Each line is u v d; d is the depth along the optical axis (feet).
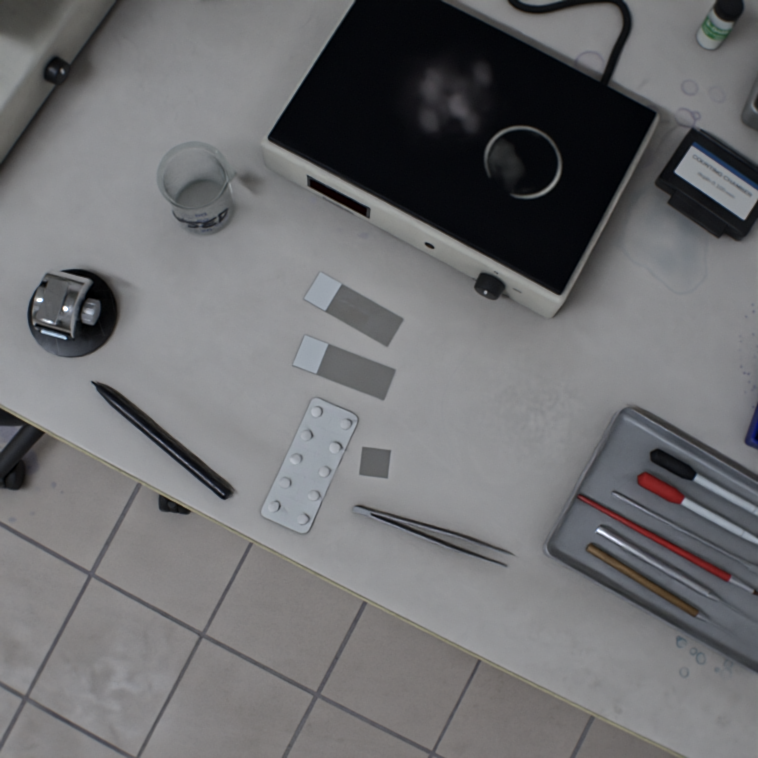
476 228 2.643
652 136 2.917
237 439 2.748
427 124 2.690
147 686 5.102
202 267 2.827
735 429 2.775
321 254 2.839
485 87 2.711
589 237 2.644
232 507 2.717
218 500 2.720
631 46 2.966
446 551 2.707
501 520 2.723
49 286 2.610
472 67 2.721
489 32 2.740
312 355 2.787
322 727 5.085
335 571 2.693
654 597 2.690
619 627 2.680
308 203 2.864
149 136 2.891
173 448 2.709
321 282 2.822
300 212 2.859
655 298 2.834
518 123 2.695
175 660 5.127
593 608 2.687
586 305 2.827
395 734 5.087
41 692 5.085
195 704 5.092
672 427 2.773
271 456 2.742
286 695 5.108
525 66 2.724
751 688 2.656
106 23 2.951
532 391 2.784
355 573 2.693
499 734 5.091
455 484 2.738
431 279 2.832
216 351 2.788
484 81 2.714
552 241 2.641
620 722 2.637
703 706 2.646
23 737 5.045
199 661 5.129
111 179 2.867
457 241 2.660
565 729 5.099
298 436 2.749
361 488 2.732
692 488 2.742
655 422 2.715
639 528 2.696
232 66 2.932
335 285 2.821
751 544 2.718
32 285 2.811
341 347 2.796
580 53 2.958
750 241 2.869
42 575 5.188
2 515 5.236
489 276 2.695
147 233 2.842
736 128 2.928
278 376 2.779
